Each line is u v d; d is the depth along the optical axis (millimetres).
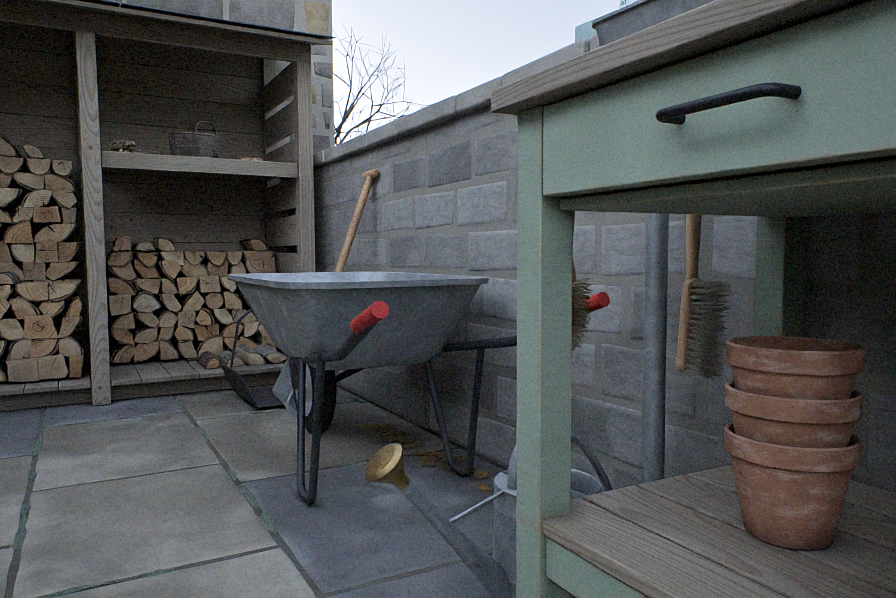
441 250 2334
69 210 3188
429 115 2289
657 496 1005
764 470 819
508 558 1181
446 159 2274
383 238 2772
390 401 2770
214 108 3710
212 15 3722
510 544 1176
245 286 2096
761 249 1159
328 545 1501
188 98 3645
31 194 3108
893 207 897
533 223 900
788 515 816
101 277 2893
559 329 912
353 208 3048
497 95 910
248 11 3812
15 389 2776
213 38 3045
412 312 1790
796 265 1139
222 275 3539
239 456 2167
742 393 832
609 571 803
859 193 676
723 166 634
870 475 1098
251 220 3838
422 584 1323
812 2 532
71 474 2008
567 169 831
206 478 1958
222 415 2722
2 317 2879
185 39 2991
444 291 1796
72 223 3201
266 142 3787
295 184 3333
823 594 720
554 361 912
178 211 3654
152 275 3380
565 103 830
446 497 1790
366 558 1435
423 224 2443
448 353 2321
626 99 740
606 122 768
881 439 1079
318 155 3340
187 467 2065
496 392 2062
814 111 556
